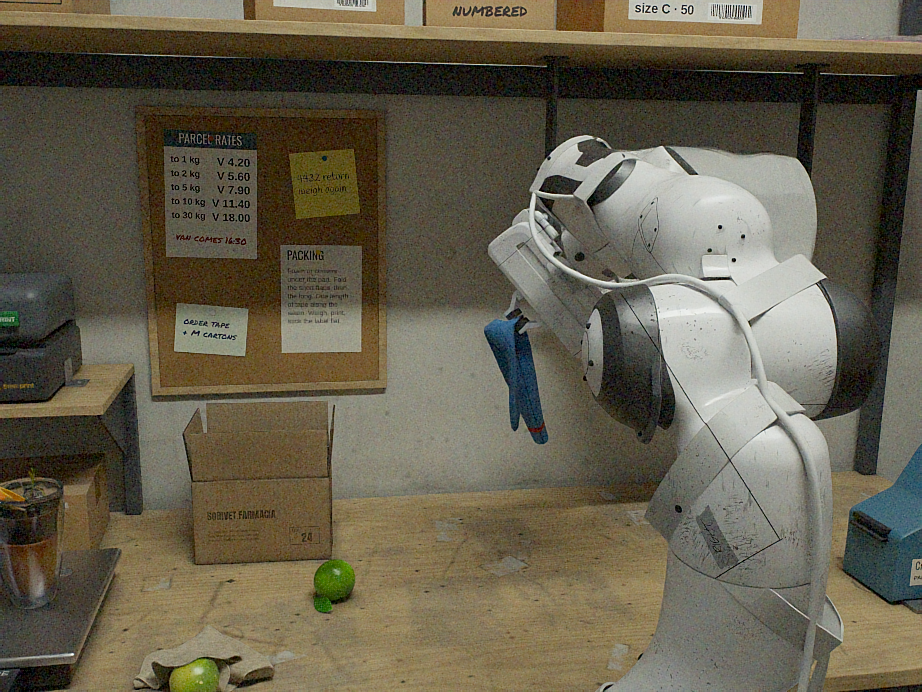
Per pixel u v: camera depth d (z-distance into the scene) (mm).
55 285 1378
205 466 1366
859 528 1335
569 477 1767
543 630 1216
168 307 1561
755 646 614
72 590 1204
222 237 1553
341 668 1121
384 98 1563
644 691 673
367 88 1516
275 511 1397
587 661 1142
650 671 674
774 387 635
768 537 593
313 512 1404
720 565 608
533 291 1223
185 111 1501
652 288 684
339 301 1610
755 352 615
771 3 1324
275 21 1186
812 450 596
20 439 1571
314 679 1097
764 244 709
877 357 658
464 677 1104
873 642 1195
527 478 1752
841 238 1767
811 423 617
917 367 1854
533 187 1040
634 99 1618
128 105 1494
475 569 1394
